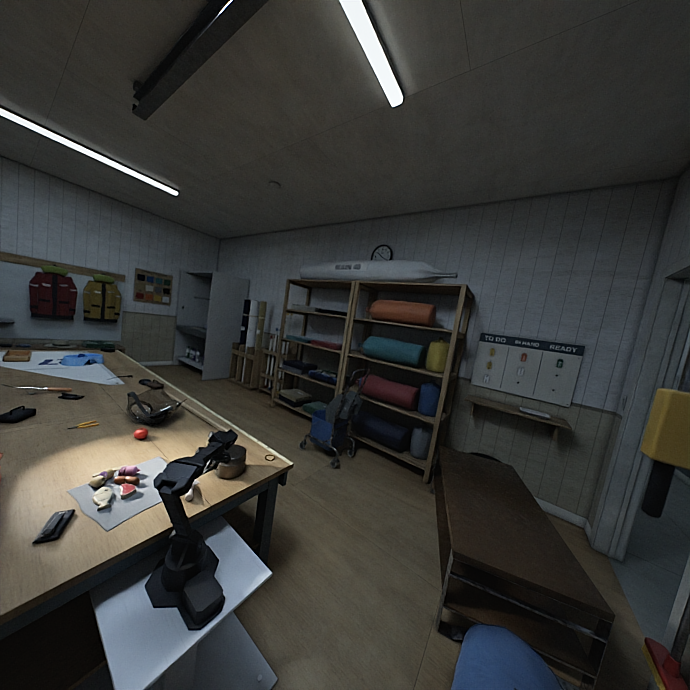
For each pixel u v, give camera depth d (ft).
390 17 3.851
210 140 7.420
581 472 7.033
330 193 9.409
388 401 8.859
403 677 3.389
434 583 4.752
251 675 3.161
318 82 5.085
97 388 6.417
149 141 7.929
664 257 5.931
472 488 5.560
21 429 4.239
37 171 11.301
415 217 9.883
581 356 7.014
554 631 3.761
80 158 9.690
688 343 12.766
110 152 8.927
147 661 2.113
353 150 6.904
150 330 15.872
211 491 3.505
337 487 7.091
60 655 2.693
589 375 6.961
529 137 5.613
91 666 2.650
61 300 12.309
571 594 3.418
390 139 6.302
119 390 6.506
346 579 4.573
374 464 8.591
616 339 6.668
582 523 6.996
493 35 3.876
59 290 12.210
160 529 2.817
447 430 9.105
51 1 4.358
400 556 5.214
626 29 3.571
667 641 3.507
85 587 2.419
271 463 4.372
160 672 2.063
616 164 5.989
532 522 4.749
